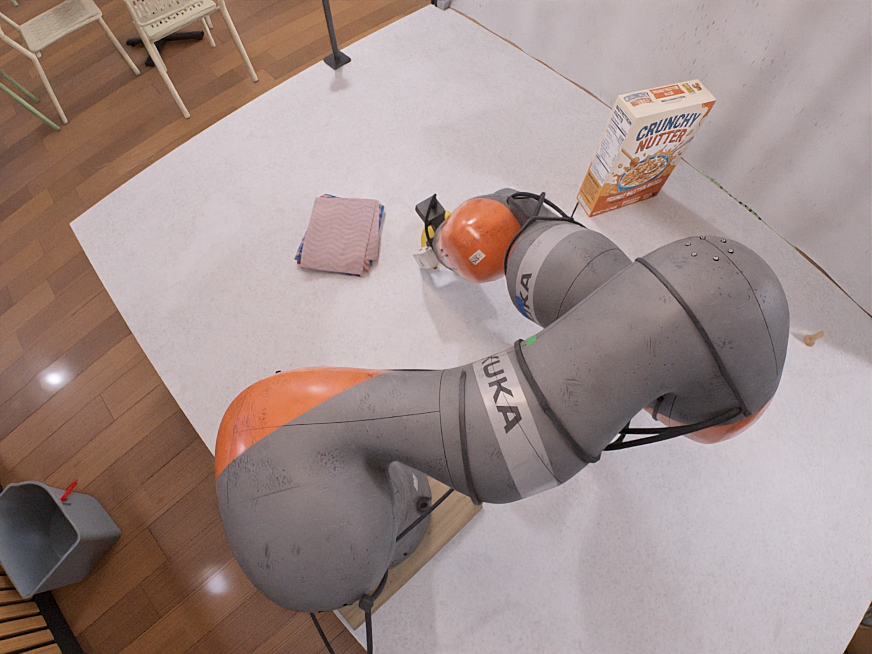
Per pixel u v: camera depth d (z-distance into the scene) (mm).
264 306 942
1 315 1800
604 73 1139
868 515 776
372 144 1122
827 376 895
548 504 797
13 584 1152
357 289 960
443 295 957
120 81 2410
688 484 810
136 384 1691
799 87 788
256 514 363
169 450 1595
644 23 952
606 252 489
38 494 1374
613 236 1024
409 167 1093
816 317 952
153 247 998
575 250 492
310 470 377
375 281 968
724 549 762
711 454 832
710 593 732
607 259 486
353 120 1156
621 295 357
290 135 1134
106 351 1742
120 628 1342
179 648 1331
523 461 360
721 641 698
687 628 709
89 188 2081
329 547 363
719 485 808
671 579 743
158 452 1591
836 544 756
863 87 692
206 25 2367
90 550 1327
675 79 994
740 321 320
